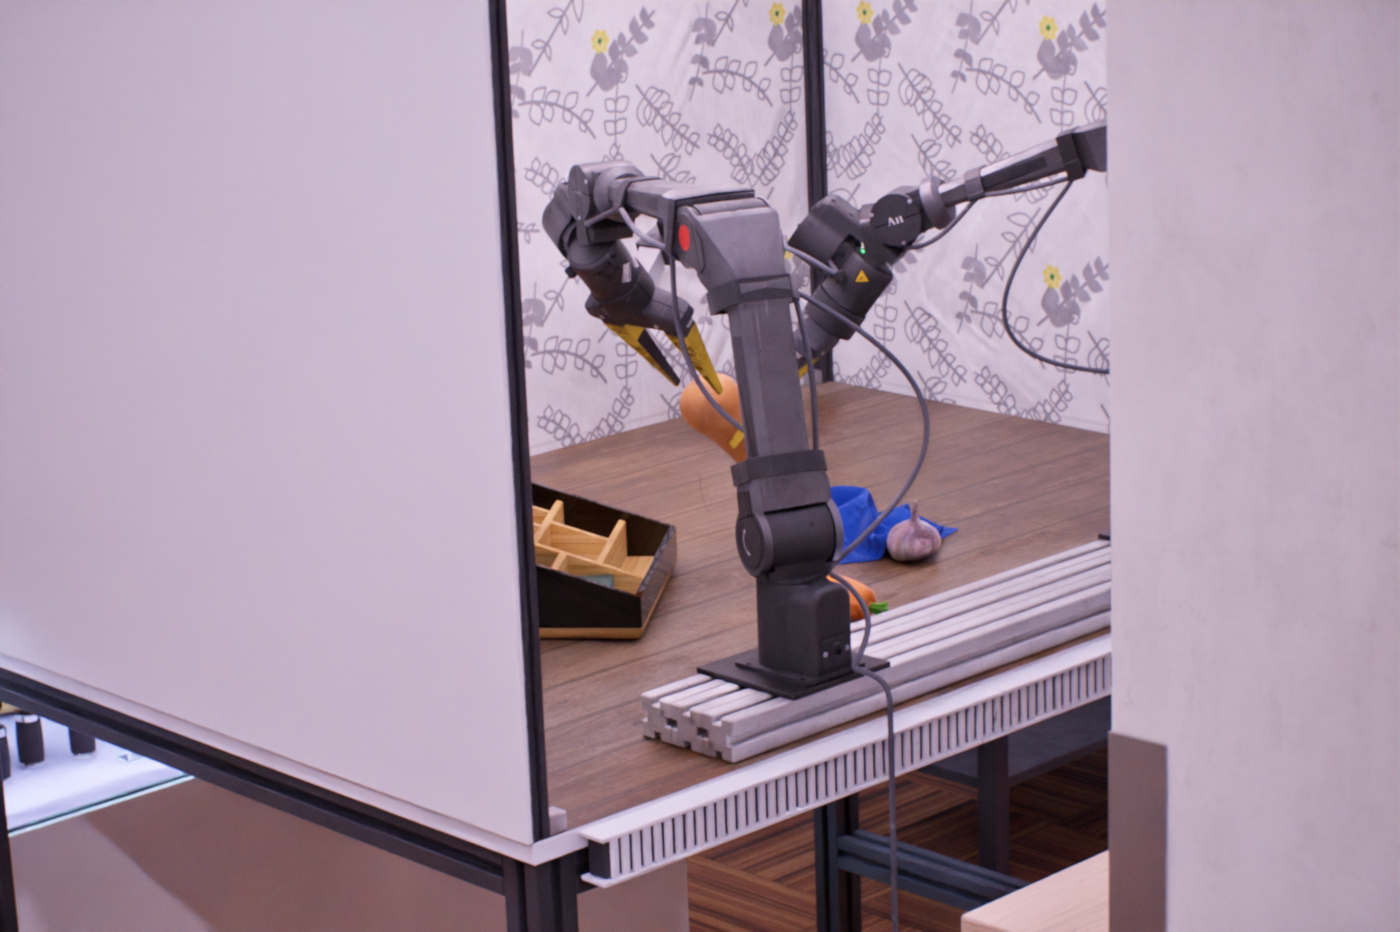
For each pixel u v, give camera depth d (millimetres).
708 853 5042
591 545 3469
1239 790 1823
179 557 3074
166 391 3033
